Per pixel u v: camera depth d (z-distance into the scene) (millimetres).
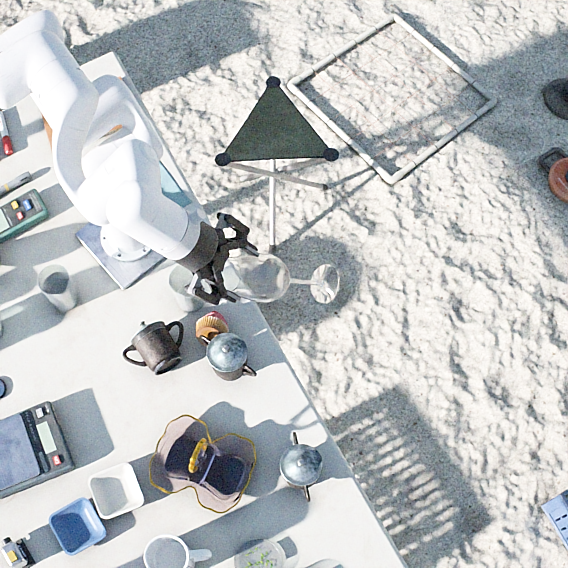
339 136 2821
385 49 2975
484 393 2450
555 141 2810
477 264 2622
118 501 1604
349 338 2528
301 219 2693
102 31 3033
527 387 2454
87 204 1240
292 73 2932
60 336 1750
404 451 2383
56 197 1888
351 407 2440
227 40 3000
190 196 1883
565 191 2689
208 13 3057
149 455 1645
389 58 2958
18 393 1698
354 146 2780
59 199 1886
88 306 1777
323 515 1593
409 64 2946
